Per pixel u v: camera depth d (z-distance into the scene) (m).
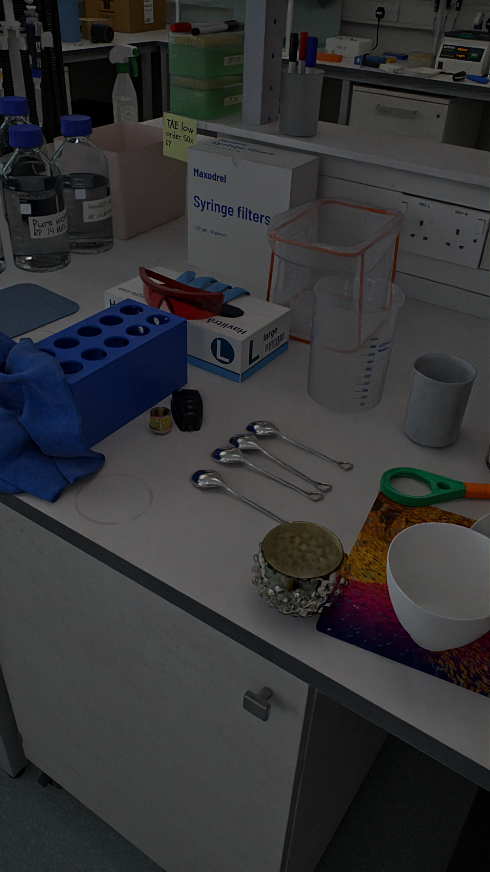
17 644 1.080
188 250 1.259
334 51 3.677
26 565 0.925
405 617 0.554
